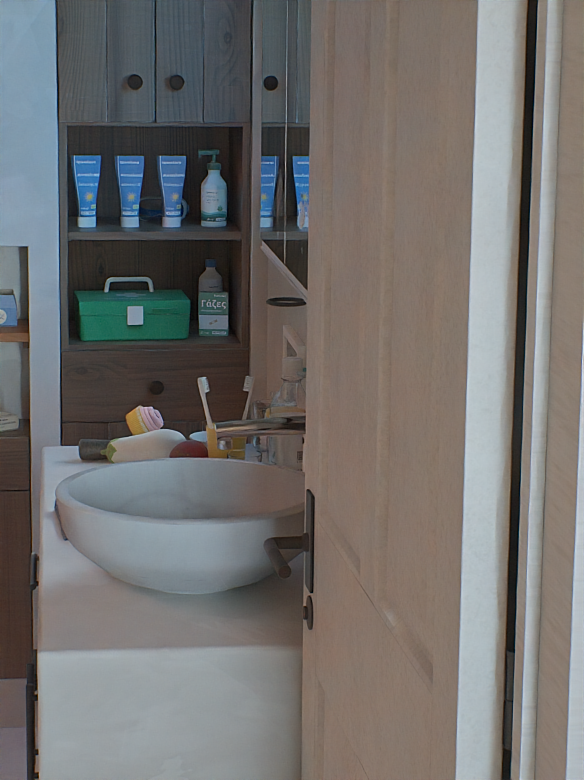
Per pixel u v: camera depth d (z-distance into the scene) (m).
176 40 4.472
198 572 2.771
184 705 2.648
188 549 2.746
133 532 2.751
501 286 1.684
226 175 4.917
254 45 4.501
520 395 2.126
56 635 2.685
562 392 1.575
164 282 4.950
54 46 4.450
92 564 3.025
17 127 4.474
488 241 1.674
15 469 4.625
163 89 4.489
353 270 2.227
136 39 4.461
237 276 4.720
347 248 2.261
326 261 2.408
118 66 4.468
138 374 4.608
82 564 3.024
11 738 4.676
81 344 4.606
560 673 1.592
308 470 2.538
